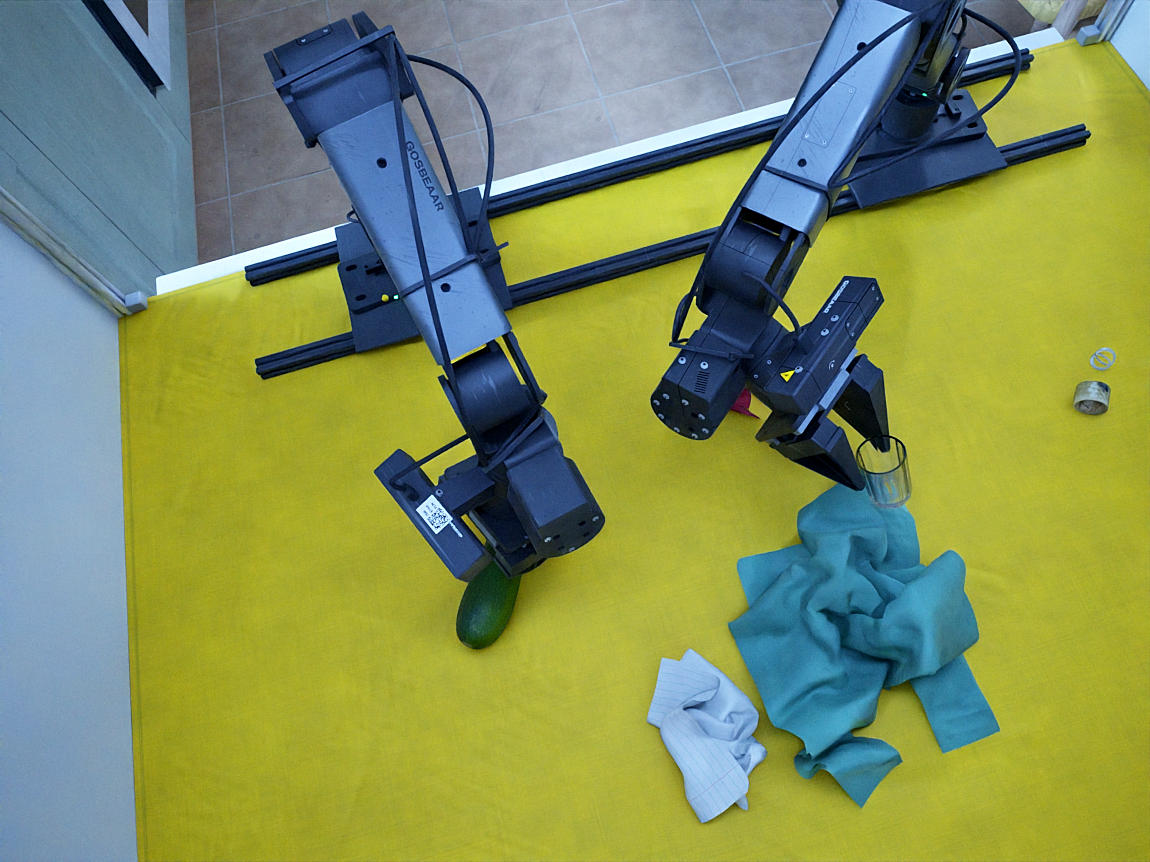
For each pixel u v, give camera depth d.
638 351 0.894
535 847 0.701
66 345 0.849
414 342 0.923
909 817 0.686
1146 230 0.903
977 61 0.999
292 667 0.783
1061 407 0.825
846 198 0.930
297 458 0.875
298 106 0.499
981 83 1.010
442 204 0.525
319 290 0.965
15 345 0.765
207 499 0.865
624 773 0.719
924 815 0.685
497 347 0.559
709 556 0.793
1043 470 0.800
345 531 0.836
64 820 0.650
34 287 0.822
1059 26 1.389
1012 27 1.990
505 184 1.011
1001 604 0.751
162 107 1.785
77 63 1.447
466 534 0.615
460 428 0.874
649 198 0.979
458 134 1.999
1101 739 0.697
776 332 0.654
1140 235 0.901
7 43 1.238
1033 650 0.732
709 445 0.841
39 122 1.269
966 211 0.933
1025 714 0.711
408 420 0.883
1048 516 0.781
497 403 0.554
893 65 0.550
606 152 1.018
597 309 0.921
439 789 0.727
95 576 0.785
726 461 0.832
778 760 0.713
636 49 2.065
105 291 0.926
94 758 0.707
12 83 1.233
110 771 0.723
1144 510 0.775
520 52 2.096
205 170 2.021
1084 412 0.819
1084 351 0.849
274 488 0.863
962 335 0.868
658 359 0.888
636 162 0.982
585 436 0.857
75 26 1.490
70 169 1.326
